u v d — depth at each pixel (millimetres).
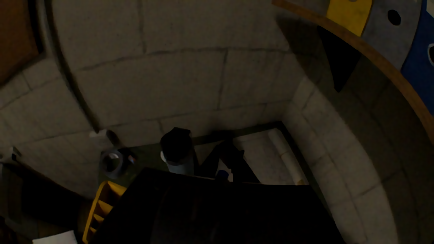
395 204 179
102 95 386
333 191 470
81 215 901
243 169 132
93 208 284
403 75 80
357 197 349
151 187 72
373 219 251
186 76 442
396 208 169
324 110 508
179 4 280
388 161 244
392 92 224
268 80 550
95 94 373
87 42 257
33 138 349
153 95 456
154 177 80
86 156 566
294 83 604
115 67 342
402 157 192
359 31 129
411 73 66
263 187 84
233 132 706
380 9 77
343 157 432
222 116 635
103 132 474
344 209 399
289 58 491
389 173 234
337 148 460
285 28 392
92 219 266
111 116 457
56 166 541
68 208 887
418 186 105
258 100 623
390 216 182
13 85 168
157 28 308
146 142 621
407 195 141
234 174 145
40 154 429
